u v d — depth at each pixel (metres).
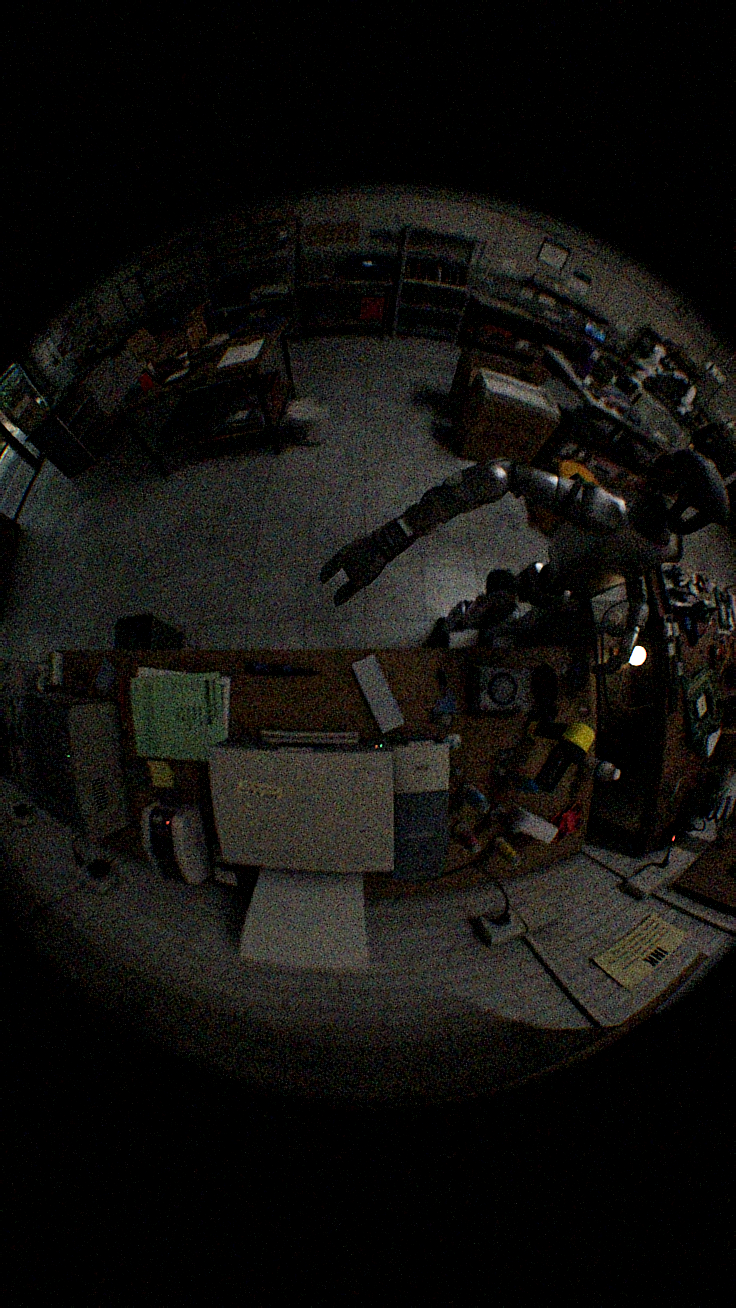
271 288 1.098
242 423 1.296
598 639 0.877
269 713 0.615
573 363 0.974
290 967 0.239
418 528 0.475
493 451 1.542
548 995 0.153
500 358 2.018
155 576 1.393
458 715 0.643
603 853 0.558
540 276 0.793
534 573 0.711
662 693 0.518
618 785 1.018
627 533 0.358
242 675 0.623
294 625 1.410
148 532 1.431
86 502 1.434
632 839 0.512
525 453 1.500
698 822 0.424
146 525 1.437
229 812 0.426
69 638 1.275
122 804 0.501
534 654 0.679
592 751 0.651
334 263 0.957
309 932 0.310
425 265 1.035
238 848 0.414
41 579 1.300
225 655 0.626
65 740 0.375
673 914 0.170
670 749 0.485
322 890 0.410
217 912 0.418
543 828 0.537
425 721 0.636
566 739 0.470
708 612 0.496
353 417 1.655
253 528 1.475
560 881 0.507
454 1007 0.189
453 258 0.872
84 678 0.575
